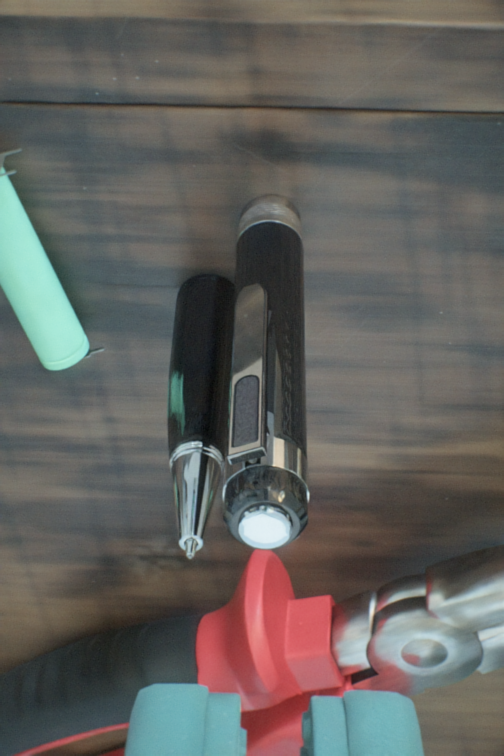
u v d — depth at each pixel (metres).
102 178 0.262
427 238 0.269
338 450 0.304
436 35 0.242
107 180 0.262
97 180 0.262
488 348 0.285
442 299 0.278
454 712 0.361
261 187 0.262
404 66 0.246
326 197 0.263
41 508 0.317
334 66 0.246
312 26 0.242
